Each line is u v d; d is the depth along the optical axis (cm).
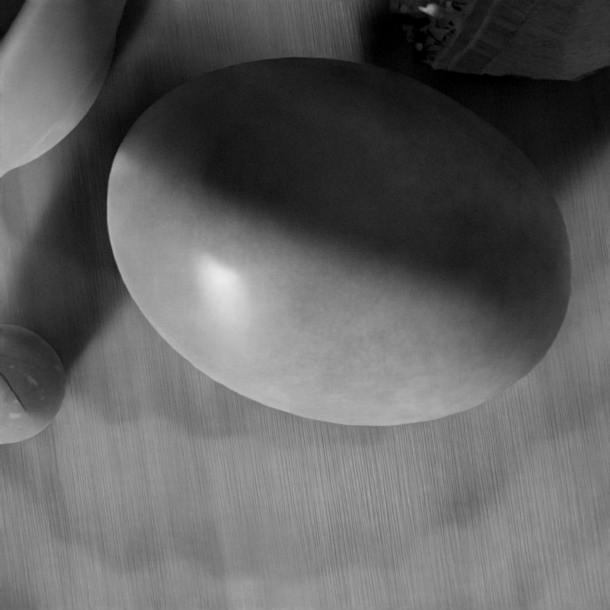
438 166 18.0
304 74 18.5
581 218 24.9
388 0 25.3
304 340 17.5
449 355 18.6
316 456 25.3
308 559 25.3
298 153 17.0
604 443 24.8
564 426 24.9
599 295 24.8
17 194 25.8
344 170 17.0
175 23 25.6
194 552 25.4
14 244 25.8
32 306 25.8
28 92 16.8
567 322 24.9
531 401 24.9
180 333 18.6
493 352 19.1
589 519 24.8
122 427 25.6
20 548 25.7
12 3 24.9
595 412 24.8
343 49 25.3
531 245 19.1
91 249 25.7
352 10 25.3
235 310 17.3
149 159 17.6
